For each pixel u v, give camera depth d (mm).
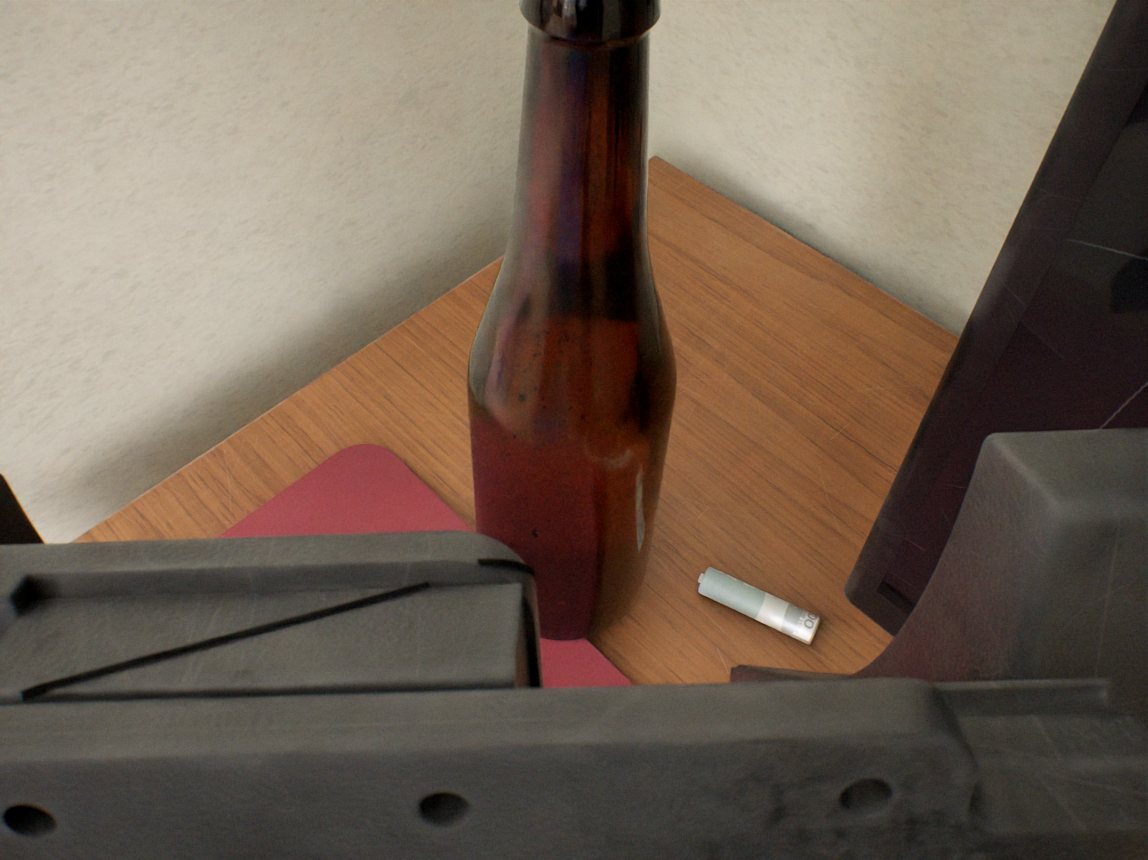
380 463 368
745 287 425
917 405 382
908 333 405
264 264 437
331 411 389
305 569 53
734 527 350
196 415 462
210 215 400
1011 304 163
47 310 372
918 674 81
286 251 441
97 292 383
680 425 379
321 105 407
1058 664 63
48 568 54
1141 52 123
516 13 456
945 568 74
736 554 343
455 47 442
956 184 387
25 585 53
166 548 55
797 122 431
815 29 393
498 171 515
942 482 204
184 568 53
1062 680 52
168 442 459
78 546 55
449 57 443
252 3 357
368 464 368
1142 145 130
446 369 401
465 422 383
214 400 465
